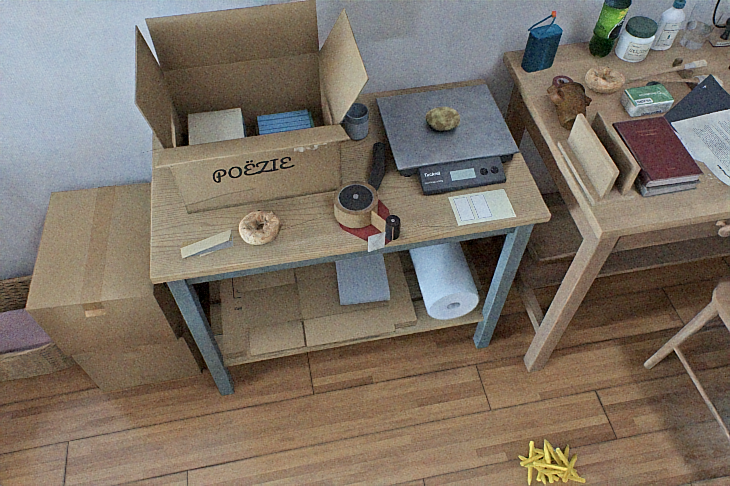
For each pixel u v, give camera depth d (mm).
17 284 1894
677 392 1856
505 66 1666
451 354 1926
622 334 1973
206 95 1424
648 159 1299
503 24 1552
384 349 1935
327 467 1714
